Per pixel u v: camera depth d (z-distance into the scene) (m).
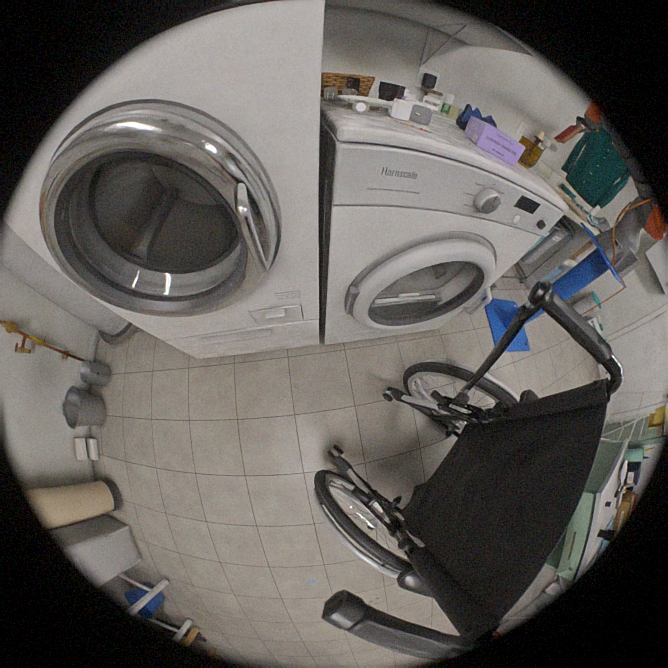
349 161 0.238
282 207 0.305
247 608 0.413
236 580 0.522
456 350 1.129
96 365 0.803
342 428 0.944
